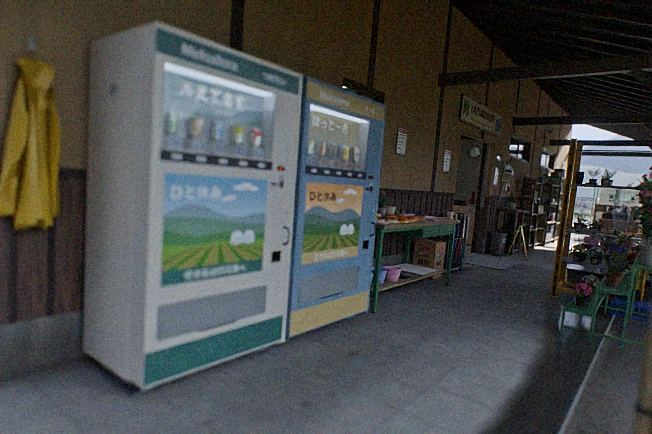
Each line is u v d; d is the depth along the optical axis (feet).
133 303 6.971
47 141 7.260
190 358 7.507
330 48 13.094
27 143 6.964
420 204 19.186
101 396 7.097
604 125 40.688
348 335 10.808
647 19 13.651
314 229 9.777
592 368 9.901
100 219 7.616
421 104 18.155
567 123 26.501
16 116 6.842
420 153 18.629
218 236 7.670
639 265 11.268
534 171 34.808
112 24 8.081
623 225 26.430
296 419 6.867
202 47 6.951
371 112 11.011
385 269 14.291
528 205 32.265
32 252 7.500
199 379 7.934
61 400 6.888
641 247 11.326
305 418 6.915
